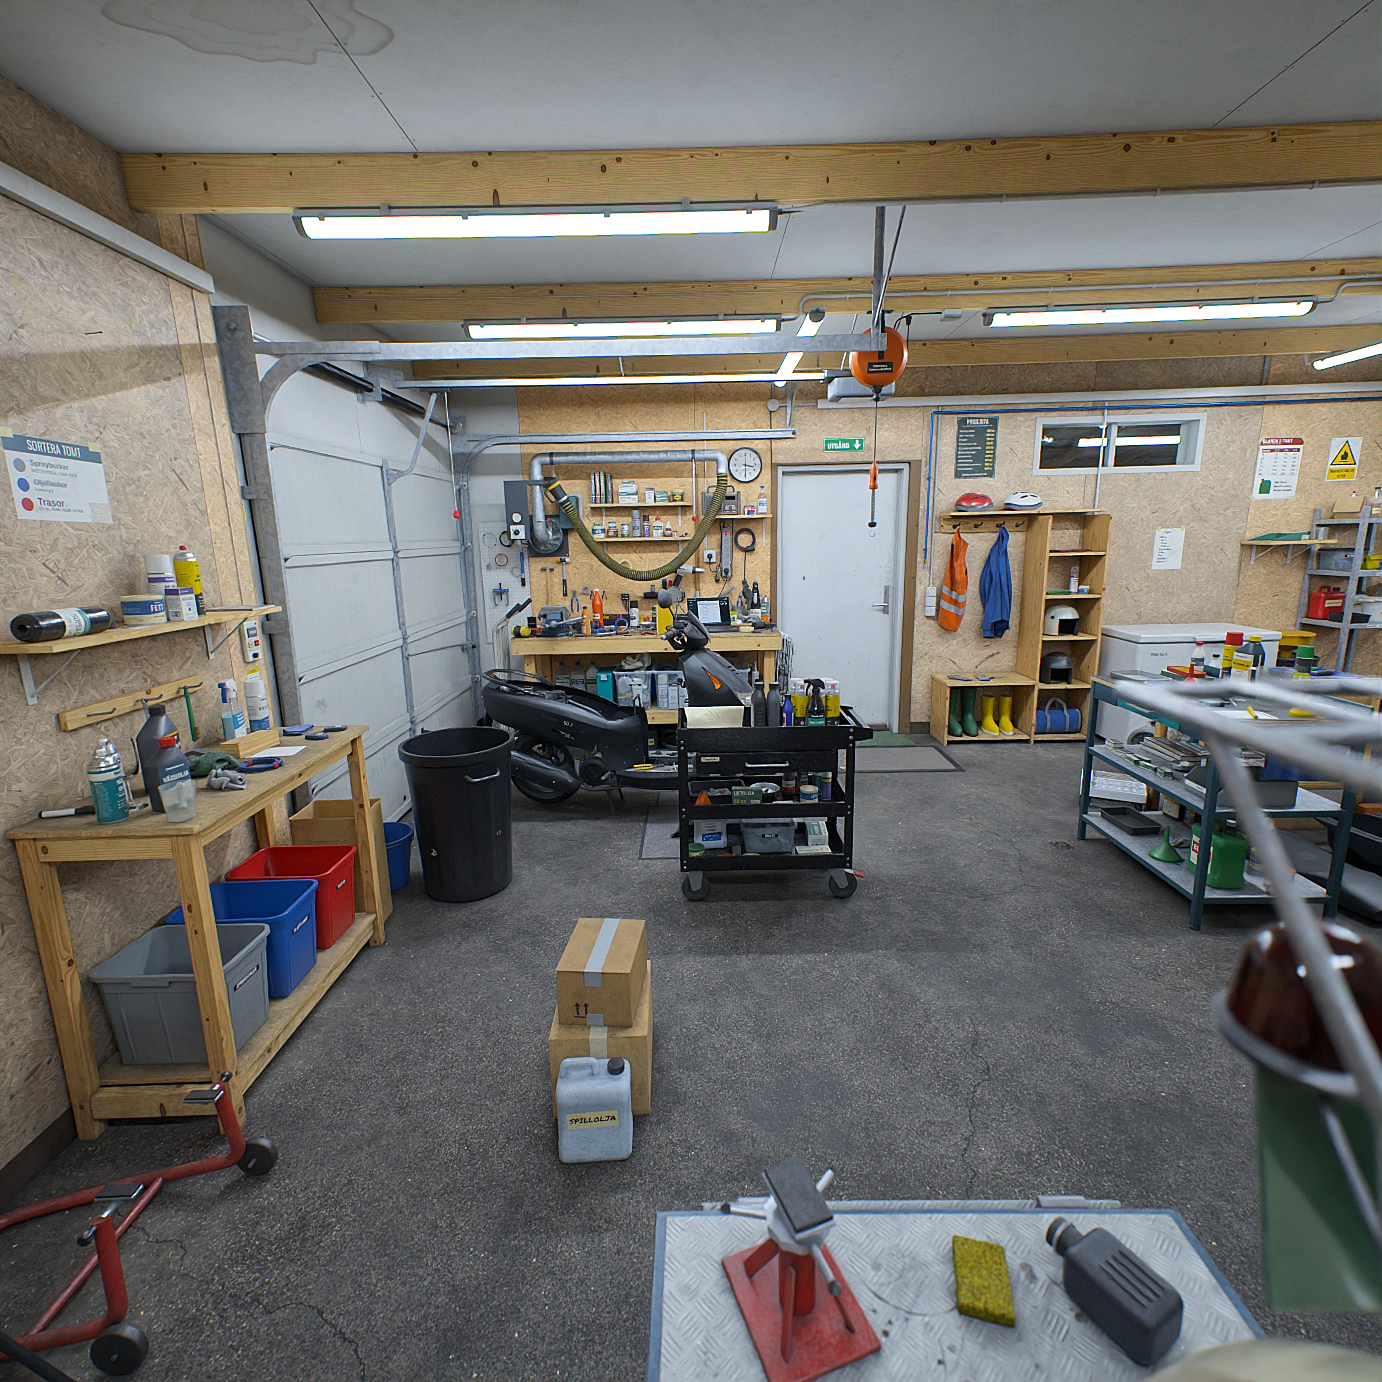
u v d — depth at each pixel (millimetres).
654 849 3749
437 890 3253
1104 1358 799
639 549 5470
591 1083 1879
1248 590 5531
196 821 1867
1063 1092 2110
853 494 5511
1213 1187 1814
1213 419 5277
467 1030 2416
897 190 2273
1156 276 3420
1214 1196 1790
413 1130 2020
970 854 3630
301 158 2259
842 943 2872
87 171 2142
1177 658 5003
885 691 5829
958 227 2893
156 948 2242
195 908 1888
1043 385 5229
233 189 2277
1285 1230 329
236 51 1800
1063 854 3615
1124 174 2265
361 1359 1475
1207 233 3045
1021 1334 821
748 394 5241
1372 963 2709
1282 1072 311
